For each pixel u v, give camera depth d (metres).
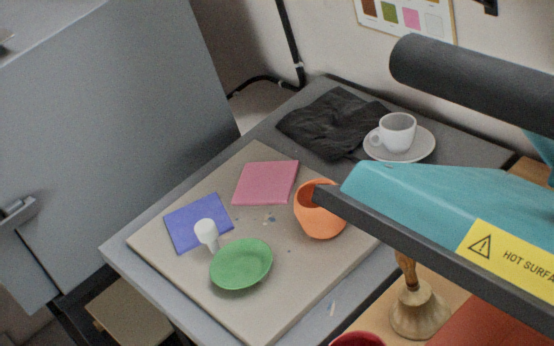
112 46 1.269
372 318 1.004
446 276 0.514
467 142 1.213
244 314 1.049
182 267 1.151
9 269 1.310
